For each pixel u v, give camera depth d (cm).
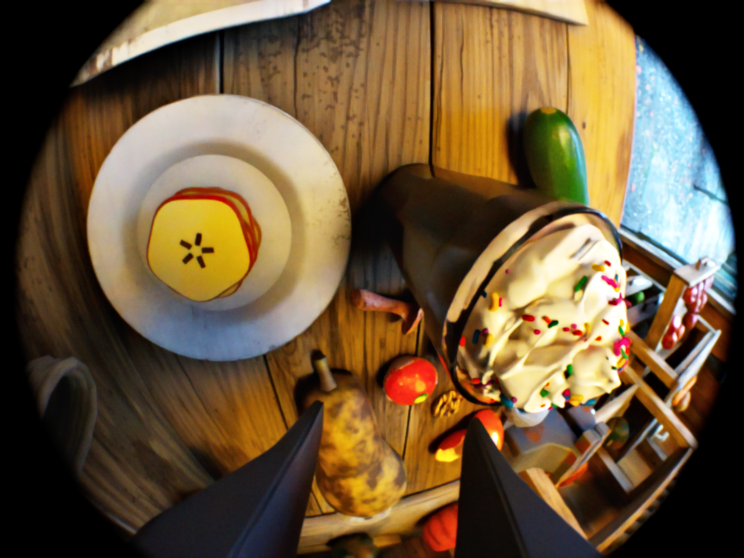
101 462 13.0
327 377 25.9
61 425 8.5
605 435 35.6
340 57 16.8
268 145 17.1
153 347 22.7
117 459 15.1
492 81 19.8
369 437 26.1
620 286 9.5
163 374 24.2
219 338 22.4
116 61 8.5
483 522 6.3
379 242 24.2
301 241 21.2
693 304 76.4
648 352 74.0
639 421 102.0
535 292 8.9
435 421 38.4
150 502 16.9
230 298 22.3
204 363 24.9
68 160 13.5
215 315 22.2
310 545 56.8
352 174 21.1
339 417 24.5
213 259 17.8
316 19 15.0
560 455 39.2
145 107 14.4
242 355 23.4
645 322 98.0
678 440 51.2
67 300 13.9
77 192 14.9
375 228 23.5
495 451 7.7
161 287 20.1
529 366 8.8
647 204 162.9
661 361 69.5
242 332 22.7
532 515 5.1
